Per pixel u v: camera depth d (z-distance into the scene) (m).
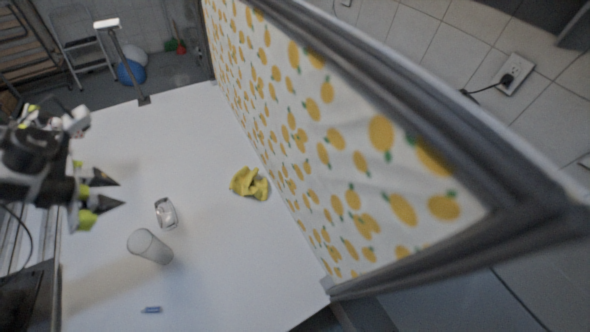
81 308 0.450
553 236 0.091
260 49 0.454
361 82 0.195
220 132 0.883
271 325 0.471
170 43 2.757
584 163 0.447
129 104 0.972
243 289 0.522
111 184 0.396
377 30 0.952
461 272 0.153
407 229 0.238
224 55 0.766
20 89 2.156
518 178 0.103
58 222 0.573
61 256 0.524
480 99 0.672
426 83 0.158
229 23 0.589
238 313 0.485
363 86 0.194
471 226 0.155
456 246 0.153
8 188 0.234
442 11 0.681
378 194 0.267
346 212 0.355
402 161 0.216
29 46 1.717
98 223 0.601
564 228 0.087
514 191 0.111
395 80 0.161
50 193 0.279
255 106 0.626
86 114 0.280
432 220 0.202
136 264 0.538
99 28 0.690
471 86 0.686
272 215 0.662
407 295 0.492
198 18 0.862
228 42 0.662
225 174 0.751
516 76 0.540
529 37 0.490
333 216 0.405
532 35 0.482
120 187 0.688
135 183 0.703
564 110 0.468
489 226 0.125
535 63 0.498
